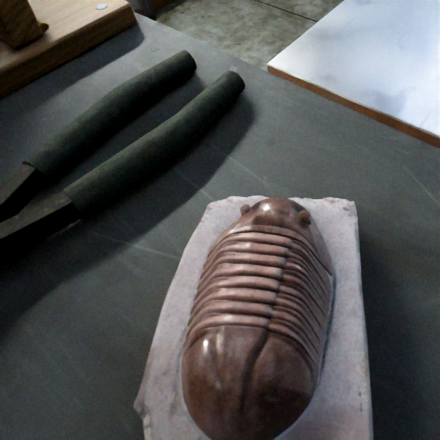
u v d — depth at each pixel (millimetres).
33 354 166
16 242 192
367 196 214
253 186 222
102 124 245
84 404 152
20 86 294
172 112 269
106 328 172
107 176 210
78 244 201
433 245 192
